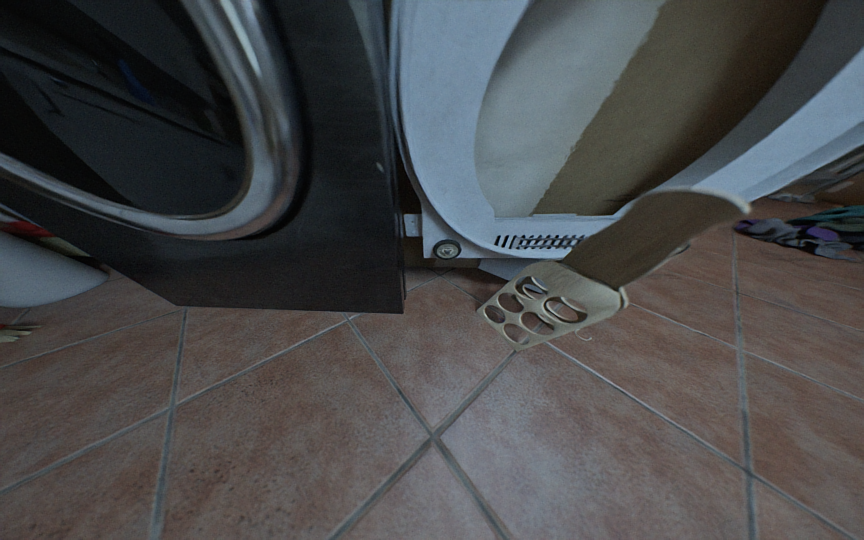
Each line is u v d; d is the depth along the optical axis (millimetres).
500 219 370
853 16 178
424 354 402
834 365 389
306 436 293
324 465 268
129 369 373
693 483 257
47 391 341
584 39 217
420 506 239
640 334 446
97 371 370
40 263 480
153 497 244
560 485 255
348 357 396
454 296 544
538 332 448
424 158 273
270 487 251
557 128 293
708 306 520
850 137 223
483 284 588
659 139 301
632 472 265
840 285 596
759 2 193
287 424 305
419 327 457
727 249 776
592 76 243
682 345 424
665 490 252
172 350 406
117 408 321
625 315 492
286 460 272
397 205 314
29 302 487
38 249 488
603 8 199
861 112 212
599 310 260
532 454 279
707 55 224
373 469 265
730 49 220
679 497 247
